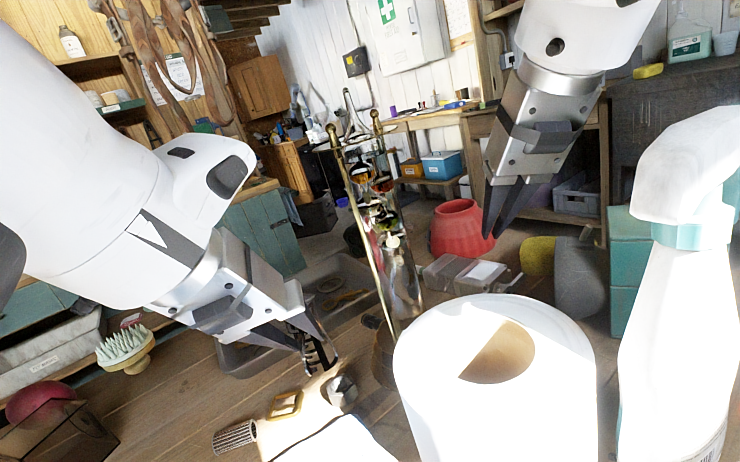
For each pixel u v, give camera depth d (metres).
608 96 1.421
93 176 0.155
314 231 3.504
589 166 2.200
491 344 0.322
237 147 0.225
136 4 0.360
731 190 0.197
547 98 0.284
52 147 0.137
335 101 4.279
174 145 0.237
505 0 2.176
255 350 0.532
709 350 0.192
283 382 0.459
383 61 2.977
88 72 1.687
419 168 3.139
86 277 0.170
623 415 0.240
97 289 0.179
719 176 0.167
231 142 0.228
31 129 0.130
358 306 0.543
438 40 2.654
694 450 0.217
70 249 0.157
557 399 0.218
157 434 0.433
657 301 0.198
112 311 1.896
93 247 0.161
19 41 0.134
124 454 0.416
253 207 1.774
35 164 0.133
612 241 0.336
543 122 0.300
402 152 3.654
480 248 0.617
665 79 1.253
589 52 0.236
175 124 1.937
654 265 0.200
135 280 0.184
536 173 0.347
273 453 0.363
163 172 0.192
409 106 3.273
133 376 0.568
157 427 0.444
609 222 0.360
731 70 1.106
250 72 4.935
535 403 0.220
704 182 0.161
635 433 0.232
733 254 1.325
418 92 3.105
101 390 0.556
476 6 2.051
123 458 0.411
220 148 0.223
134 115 1.807
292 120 4.865
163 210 0.184
